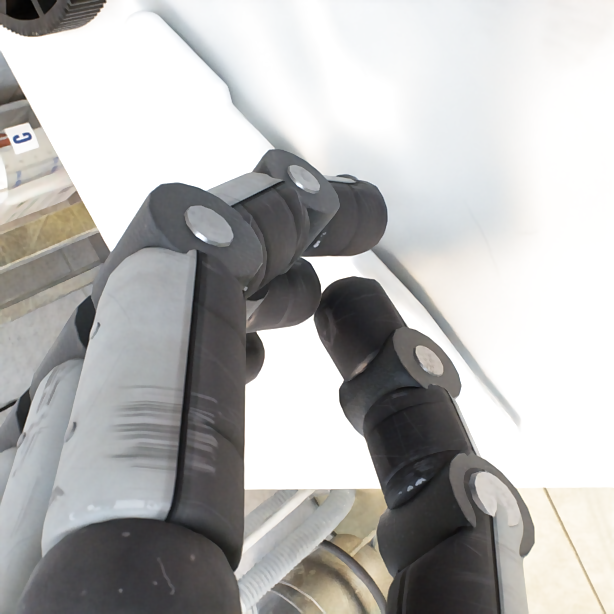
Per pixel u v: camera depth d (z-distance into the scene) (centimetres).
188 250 9.0
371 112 17.1
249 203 10.7
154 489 6.3
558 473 18.0
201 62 19.6
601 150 13.8
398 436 14.2
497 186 15.6
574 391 16.6
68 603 5.6
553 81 13.8
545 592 155.5
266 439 26.9
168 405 7.0
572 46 13.3
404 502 13.8
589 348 15.8
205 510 6.4
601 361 15.8
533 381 17.3
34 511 8.3
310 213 12.1
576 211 14.6
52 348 10.9
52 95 26.6
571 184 14.5
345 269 20.0
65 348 10.4
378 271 18.3
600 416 16.4
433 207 17.0
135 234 9.3
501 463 19.2
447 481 12.9
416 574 11.9
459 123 15.6
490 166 15.5
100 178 26.9
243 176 11.8
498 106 14.8
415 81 15.9
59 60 25.3
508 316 16.9
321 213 12.2
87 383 7.6
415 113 16.2
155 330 7.8
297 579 165.0
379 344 15.5
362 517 191.2
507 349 17.4
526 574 157.1
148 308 8.1
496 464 19.3
